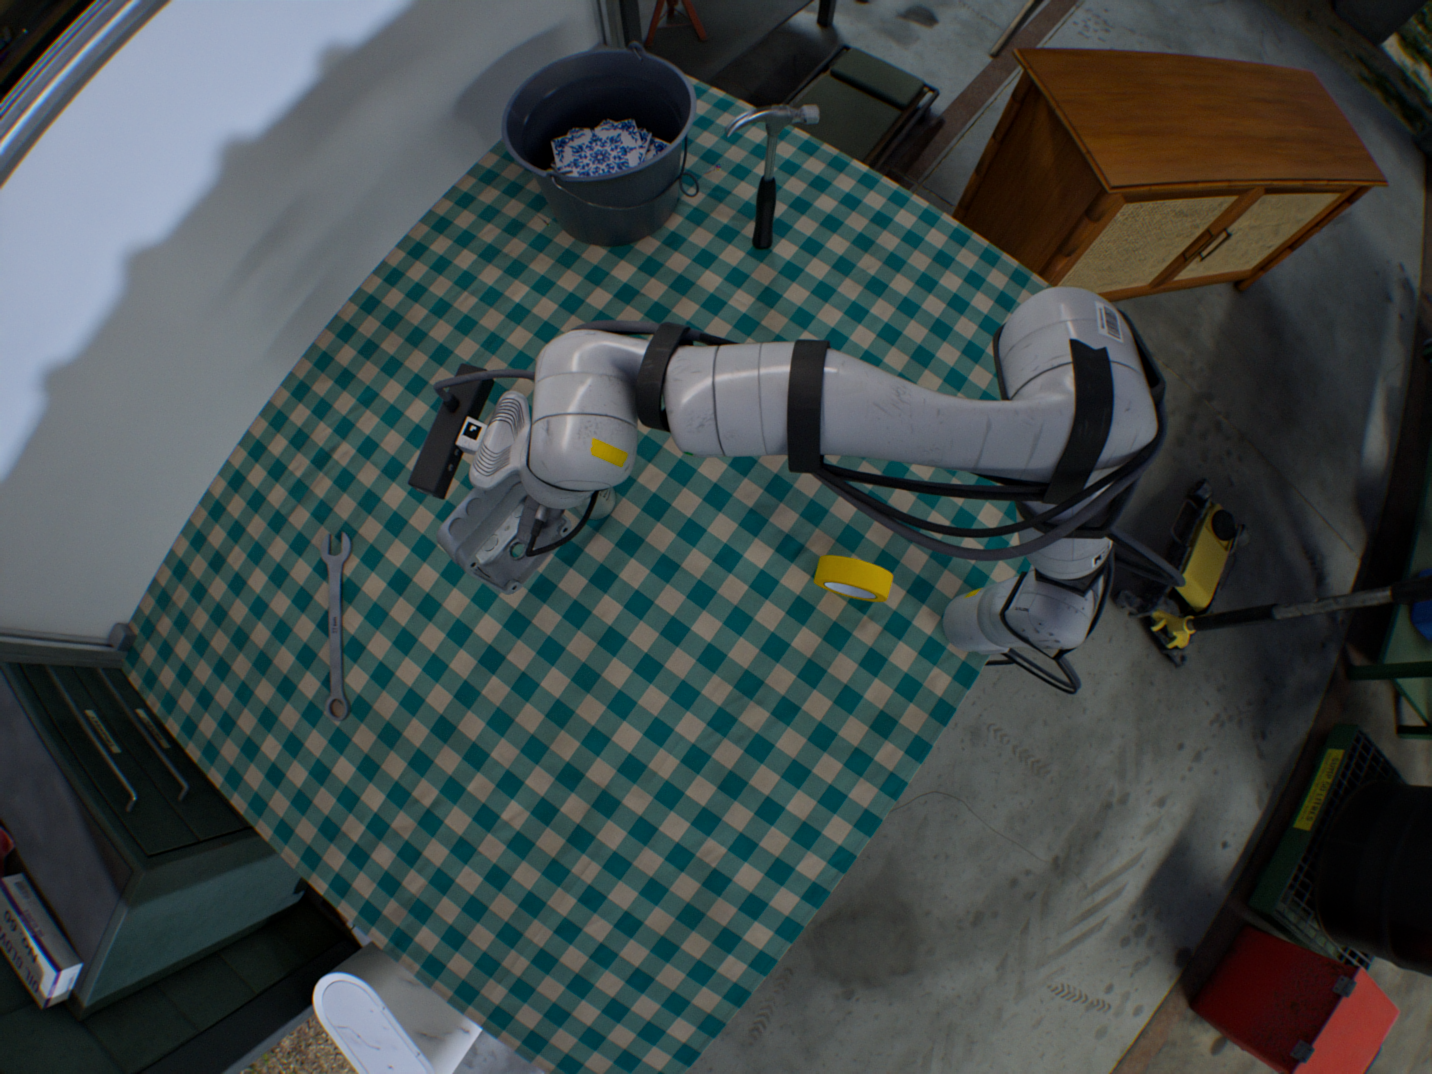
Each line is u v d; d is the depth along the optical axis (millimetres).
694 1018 904
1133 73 1219
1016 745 1719
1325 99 1264
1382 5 2125
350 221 968
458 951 914
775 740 976
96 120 476
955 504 1036
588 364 394
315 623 993
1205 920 1627
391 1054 1203
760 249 1105
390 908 922
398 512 1024
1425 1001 1527
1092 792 1697
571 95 977
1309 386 1924
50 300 559
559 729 974
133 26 437
